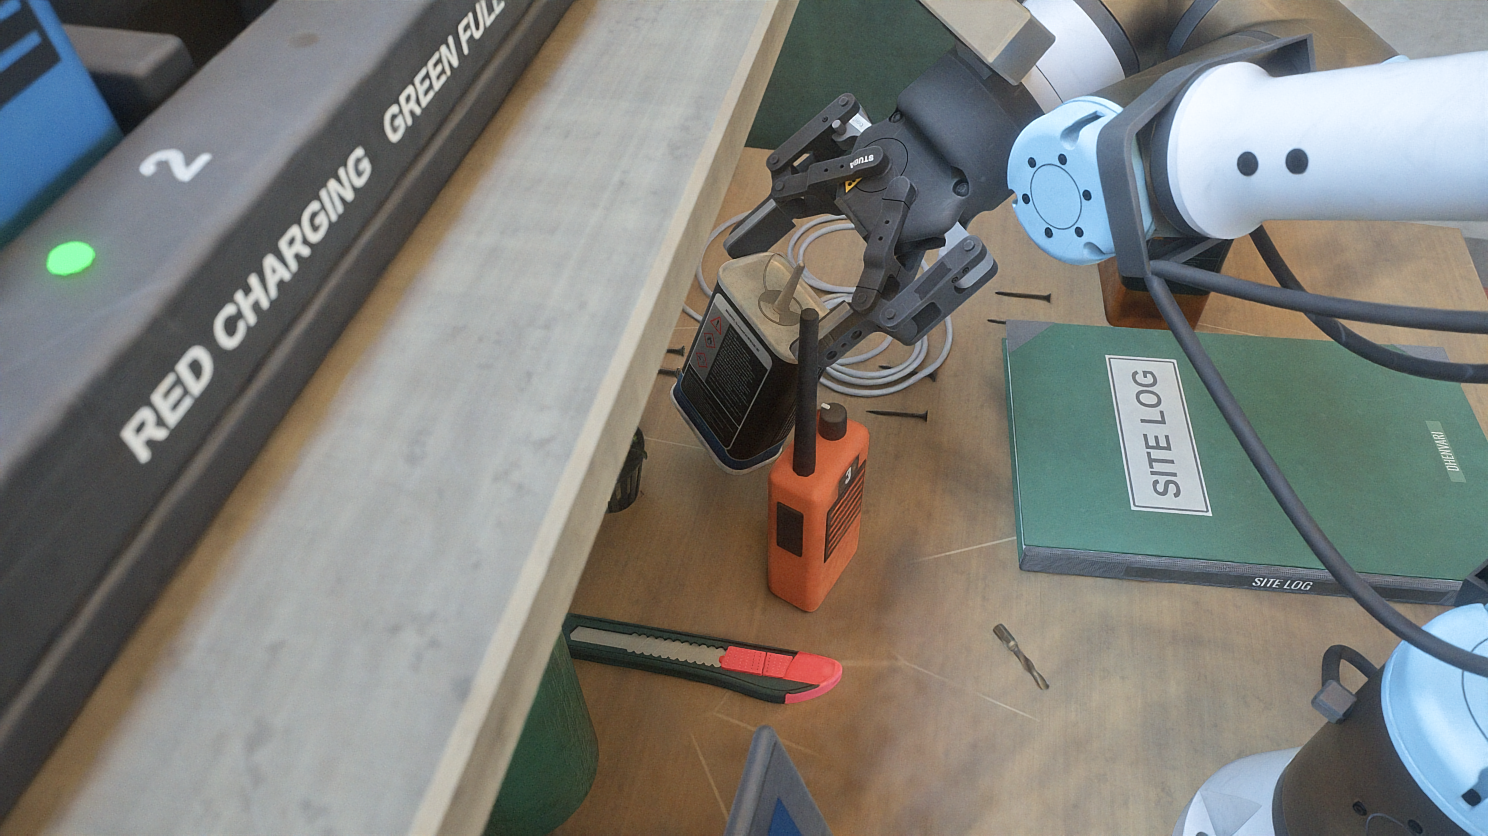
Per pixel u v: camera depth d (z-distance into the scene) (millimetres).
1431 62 294
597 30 337
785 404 548
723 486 646
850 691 551
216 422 204
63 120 205
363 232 244
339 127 225
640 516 631
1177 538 590
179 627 189
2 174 193
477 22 281
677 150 289
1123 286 710
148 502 185
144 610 188
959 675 556
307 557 199
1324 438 639
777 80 878
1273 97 331
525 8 310
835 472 505
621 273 254
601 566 607
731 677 546
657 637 563
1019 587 593
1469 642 338
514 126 299
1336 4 422
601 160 287
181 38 282
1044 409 659
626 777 521
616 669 562
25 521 159
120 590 181
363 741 173
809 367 443
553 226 267
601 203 273
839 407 511
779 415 555
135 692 180
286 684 181
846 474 512
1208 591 589
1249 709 540
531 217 270
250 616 190
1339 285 764
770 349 516
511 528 203
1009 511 629
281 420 223
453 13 267
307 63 231
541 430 220
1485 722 320
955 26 421
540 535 202
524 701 199
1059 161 380
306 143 215
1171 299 365
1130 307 718
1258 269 778
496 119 301
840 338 489
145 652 185
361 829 164
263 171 205
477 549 199
